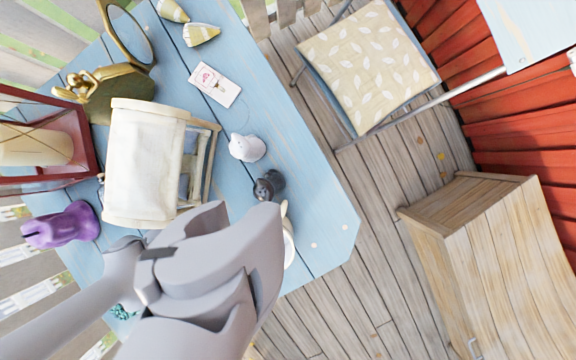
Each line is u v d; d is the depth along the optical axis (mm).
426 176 1111
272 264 165
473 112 943
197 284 106
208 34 355
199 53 379
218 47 377
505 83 691
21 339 163
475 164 1093
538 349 719
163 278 105
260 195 297
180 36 375
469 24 718
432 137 1088
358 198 1129
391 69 581
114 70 279
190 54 379
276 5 804
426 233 869
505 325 710
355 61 580
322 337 1224
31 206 419
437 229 765
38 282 543
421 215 926
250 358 1248
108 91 287
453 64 886
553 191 700
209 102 389
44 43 436
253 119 391
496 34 352
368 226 1144
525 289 692
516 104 706
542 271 683
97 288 237
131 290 282
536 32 315
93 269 432
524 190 650
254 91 385
